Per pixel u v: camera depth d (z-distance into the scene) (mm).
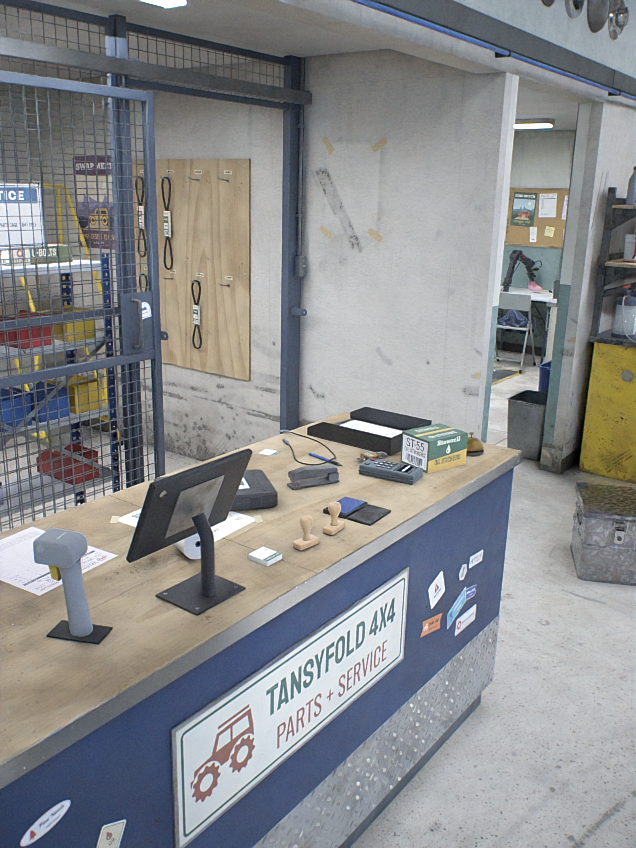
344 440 2561
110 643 1420
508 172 3682
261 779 1694
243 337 4729
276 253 4463
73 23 3380
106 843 1348
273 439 2598
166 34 3335
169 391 5257
